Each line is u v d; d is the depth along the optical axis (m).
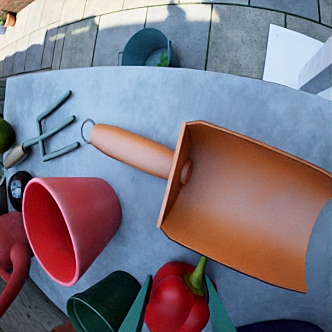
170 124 0.200
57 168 0.292
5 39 2.101
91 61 1.334
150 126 0.210
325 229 0.139
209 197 0.184
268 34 0.817
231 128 0.174
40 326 0.306
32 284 0.408
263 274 0.129
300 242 0.143
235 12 0.873
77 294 0.189
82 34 1.354
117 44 1.220
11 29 1.994
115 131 0.199
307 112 0.140
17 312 0.310
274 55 0.813
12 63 1.969
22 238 0.324
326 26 0.649
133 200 0.231
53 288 0.367
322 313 0.138
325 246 0.139
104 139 0.199
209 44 0.967
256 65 0.874
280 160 0.130
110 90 0.228
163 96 0.200
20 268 0.260
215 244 0.156
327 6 0.613
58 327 0.243
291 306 0.157
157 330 0.155
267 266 0.137
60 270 0.188
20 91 0.334
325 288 0.138
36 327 0.299
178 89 0.192
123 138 0.193
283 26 0.770
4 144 0.322
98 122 0.242
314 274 0.145
